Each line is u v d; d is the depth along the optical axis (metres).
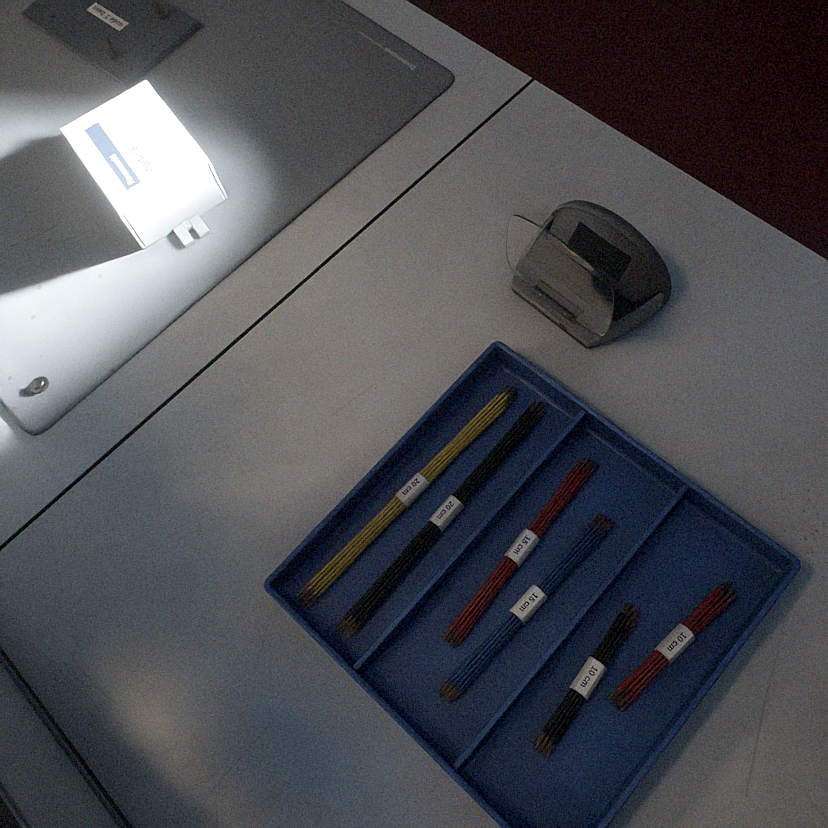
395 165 0.648
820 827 0.432
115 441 0.571
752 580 0.484
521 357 0.537
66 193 0.668
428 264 0.606
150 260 0.631
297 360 0.583
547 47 1.896
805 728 0.452
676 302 0.571
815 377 0.537
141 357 0.598
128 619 0.517
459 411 0.549
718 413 0.534
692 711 0.439
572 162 0.631
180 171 0.605
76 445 0.573
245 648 0.502
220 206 0.646
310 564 0.516
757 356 0.548
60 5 0.755
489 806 0.430
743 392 0.538
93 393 0.589
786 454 0.518
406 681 0.481
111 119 0.634
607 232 0.546
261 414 0.568
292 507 0.537
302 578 0.513
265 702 0.488
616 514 0.509
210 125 0.683
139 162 0.612
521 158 0.638
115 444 0.570
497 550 0.507
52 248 0.646
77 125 0.635
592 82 1.838
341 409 0.563
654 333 0.563
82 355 0.601
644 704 0.462
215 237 0.634
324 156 0.656
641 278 0.546
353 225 0.627
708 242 0.589
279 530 0.532
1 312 0.625
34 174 0.681
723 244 0.587
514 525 0.513
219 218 0.641
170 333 0.604
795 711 0.456
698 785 0.446
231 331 0.599
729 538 0.496
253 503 0.541
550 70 1.865
